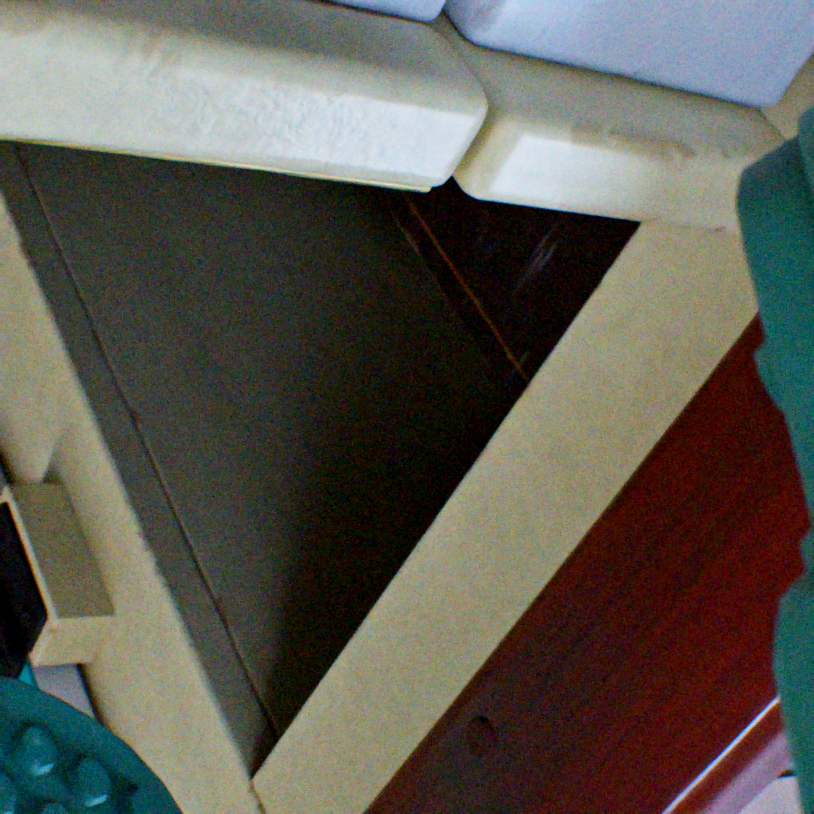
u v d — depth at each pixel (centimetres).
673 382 28.9
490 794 29.1
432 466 53.8
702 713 25.0
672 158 21.3
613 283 30.2
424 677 34.6
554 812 27.7
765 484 24.1
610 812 26.6
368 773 36.1
